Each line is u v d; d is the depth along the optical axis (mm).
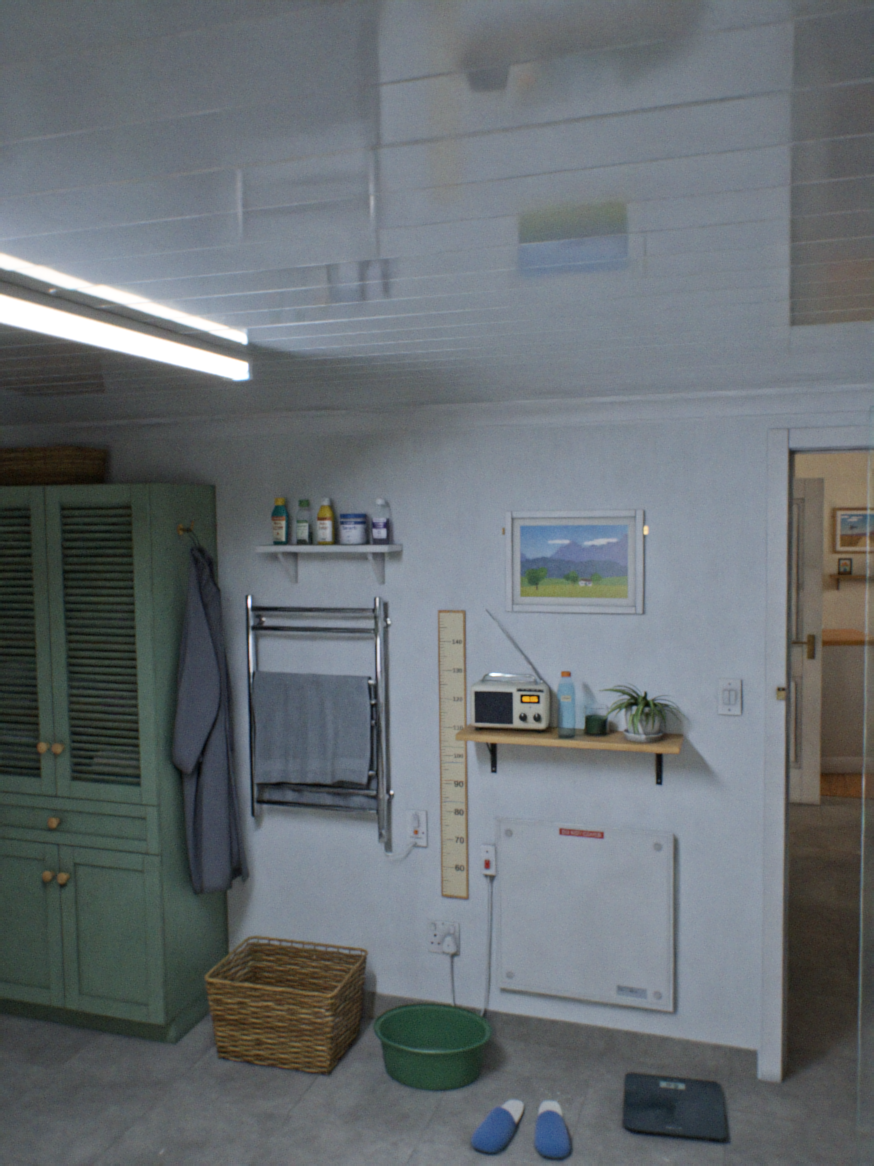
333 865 3672
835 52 787
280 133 940
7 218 1194
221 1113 3091
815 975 3946
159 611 3376
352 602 3574
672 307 1780
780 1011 3190
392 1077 3260
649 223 1250
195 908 3607
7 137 941
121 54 774
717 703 3198
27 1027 3627
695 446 3164
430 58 788
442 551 3454
